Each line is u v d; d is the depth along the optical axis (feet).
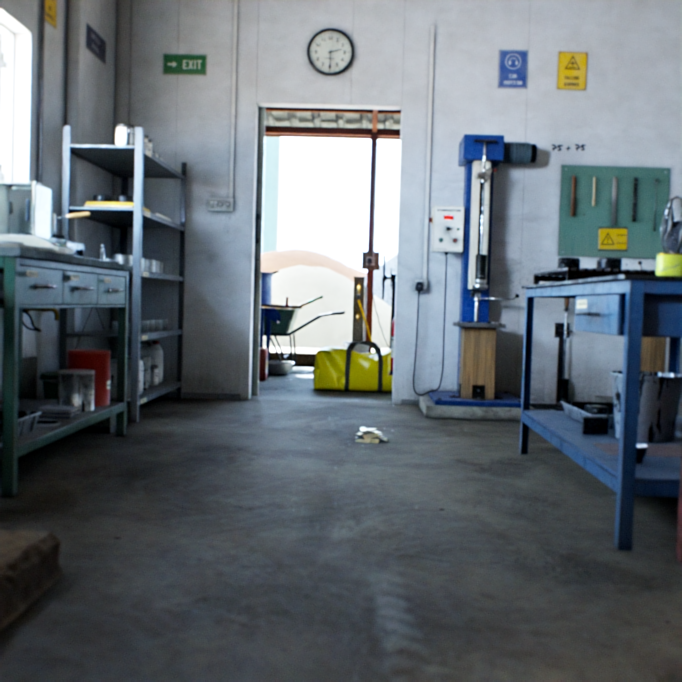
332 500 10.291
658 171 19.876
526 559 8.092
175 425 15.964
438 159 20.037
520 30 19.859
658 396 10.685
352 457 13.200
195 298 20.314
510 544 8.593
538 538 8.845
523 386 13.819
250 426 16.124
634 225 19.945
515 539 8.784
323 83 20.018
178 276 19.476
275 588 7.073
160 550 8.038
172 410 18.078
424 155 20.041
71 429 11.892
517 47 19.879
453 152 20.022
